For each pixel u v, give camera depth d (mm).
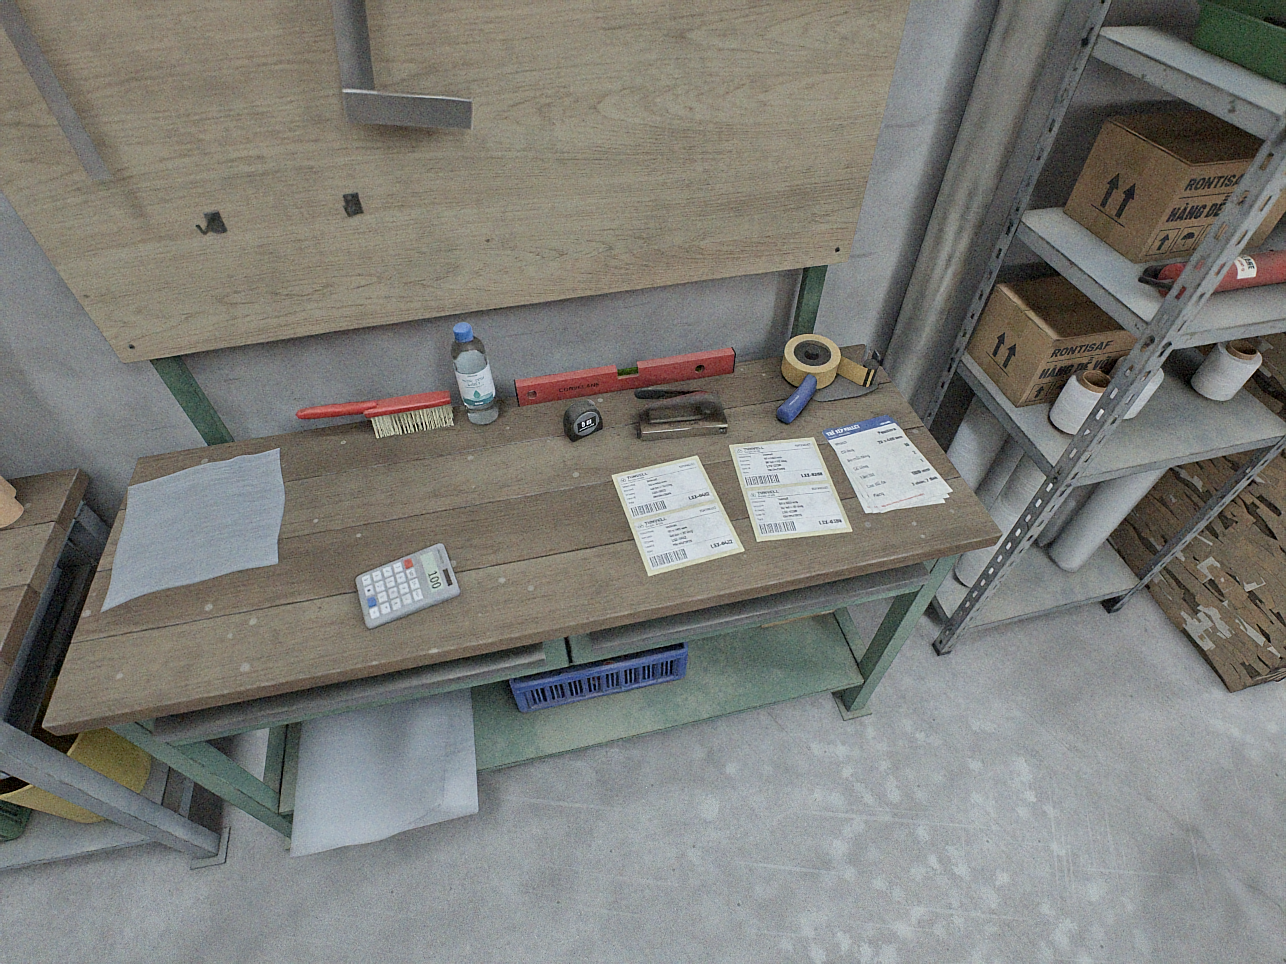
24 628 1018
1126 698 1715
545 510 1137
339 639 976
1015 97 1060
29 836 1334
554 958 1357
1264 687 1725
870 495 1151
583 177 1021
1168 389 1427
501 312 1272
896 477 1178
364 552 1081
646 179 1046
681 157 1031
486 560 1069
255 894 1433
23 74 760
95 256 936
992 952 1351
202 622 995
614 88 935
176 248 956
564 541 1093
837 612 1688
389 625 991
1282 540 1522
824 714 1703
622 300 1314
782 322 1448
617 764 1624
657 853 1491
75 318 1086
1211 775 1577
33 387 1157
